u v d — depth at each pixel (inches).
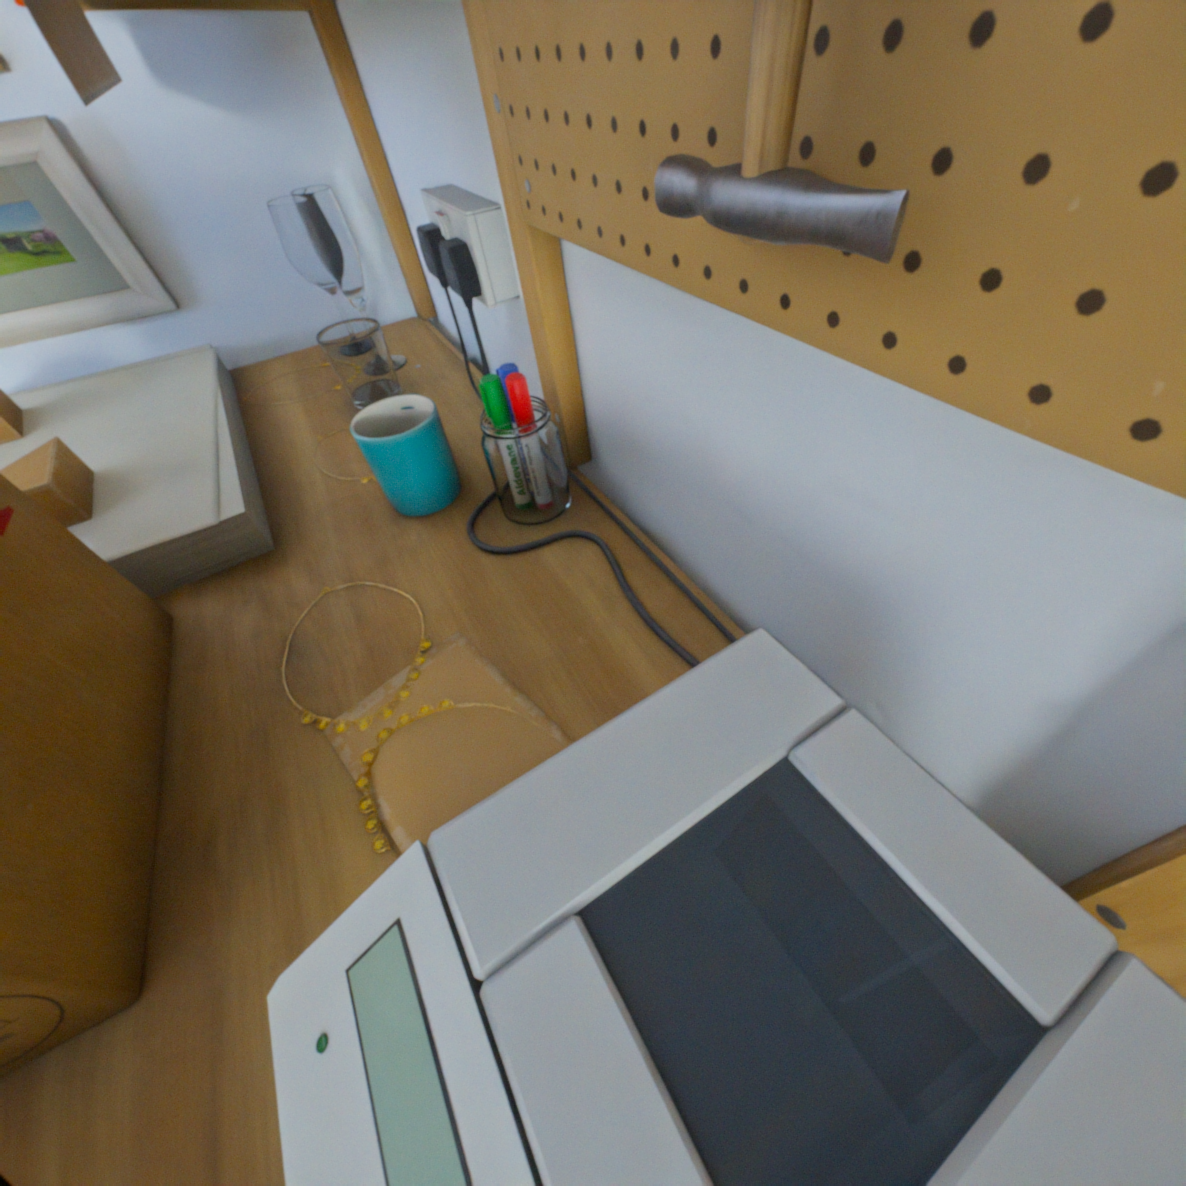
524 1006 5.99
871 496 10.75
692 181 7.41
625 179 11.02
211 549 20.08
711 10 7.80
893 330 7.40
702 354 13.51
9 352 29.89
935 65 5.81
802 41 5.77
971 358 6.68
